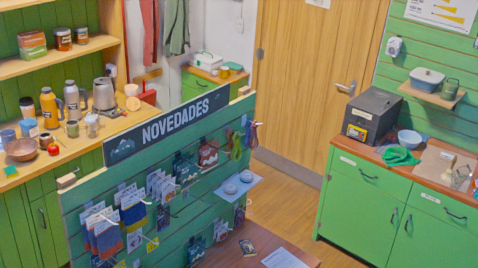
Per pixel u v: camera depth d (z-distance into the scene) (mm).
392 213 2978
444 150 3024
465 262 2781
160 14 3678
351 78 3405
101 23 3234
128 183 1653
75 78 3268
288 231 3592
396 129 3219
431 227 2837
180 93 4226
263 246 2310
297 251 2295
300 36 3543
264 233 2387
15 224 2644
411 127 3232
